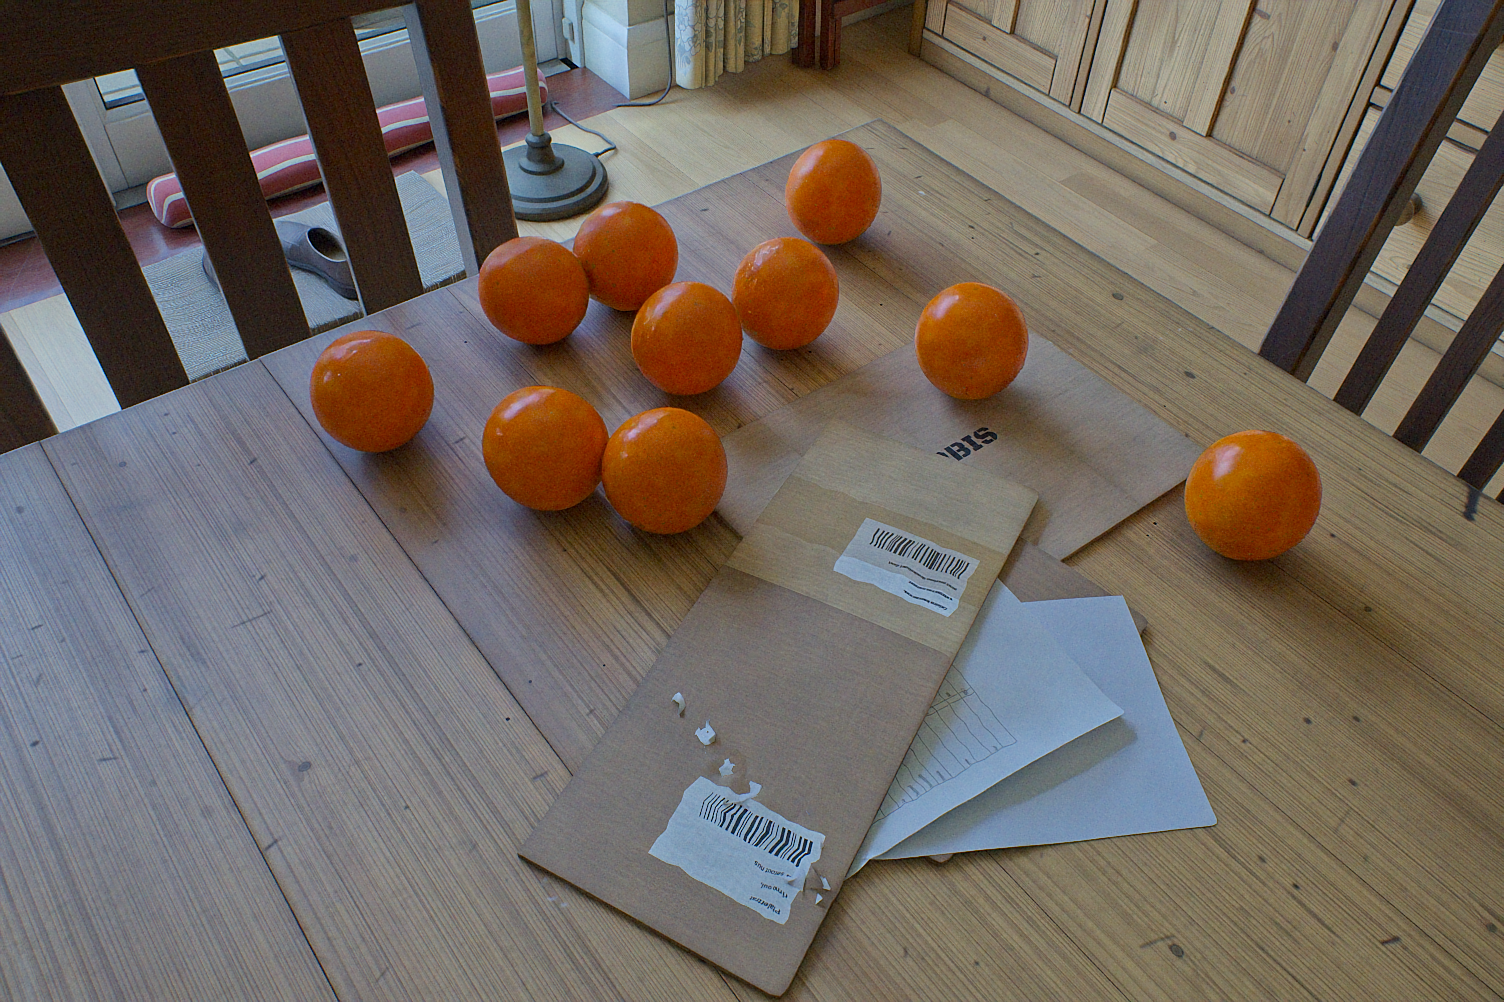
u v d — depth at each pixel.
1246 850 0.622
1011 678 0.682
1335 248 0.905
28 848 0.608
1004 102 2.646
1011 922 0.592
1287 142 2.169
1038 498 0.774
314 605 0.715
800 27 2.698
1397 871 0.617
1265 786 0.647
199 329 2.056
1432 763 0.660
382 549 0.745
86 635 0.697
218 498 0.771
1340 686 0.693
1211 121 2.261
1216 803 0.640
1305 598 0.736
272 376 0.853
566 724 0.663
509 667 0.687
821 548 0.740
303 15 0.861
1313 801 0.642
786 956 0.573
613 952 0.577
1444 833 0.632
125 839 0.612
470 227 1.006
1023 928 0.590
